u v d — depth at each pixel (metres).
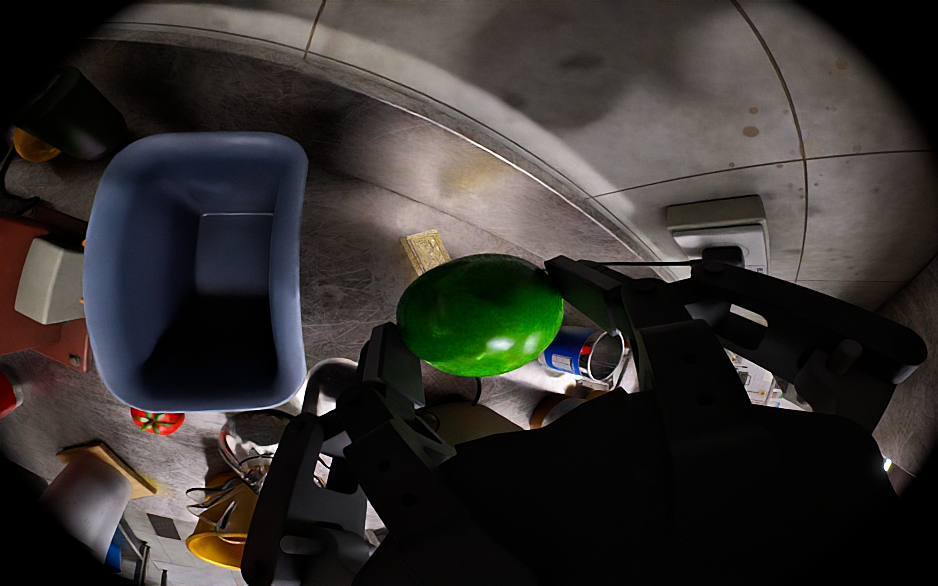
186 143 0.090
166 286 0.139
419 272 0.313
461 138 0.174
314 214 0.255
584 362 0.355
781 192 0.127
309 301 0.258
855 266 0.136
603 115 0.137
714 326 0.056
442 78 0.132
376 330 0.094
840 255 0.141
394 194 0.299
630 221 0.277
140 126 0.122
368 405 0.057
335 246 0.270
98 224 0.067
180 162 0.102
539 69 0.109
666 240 0.290
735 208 0.161
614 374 0.580
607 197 0.244
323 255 0.264
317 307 0.263
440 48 0.102
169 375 0.115
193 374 0.125
